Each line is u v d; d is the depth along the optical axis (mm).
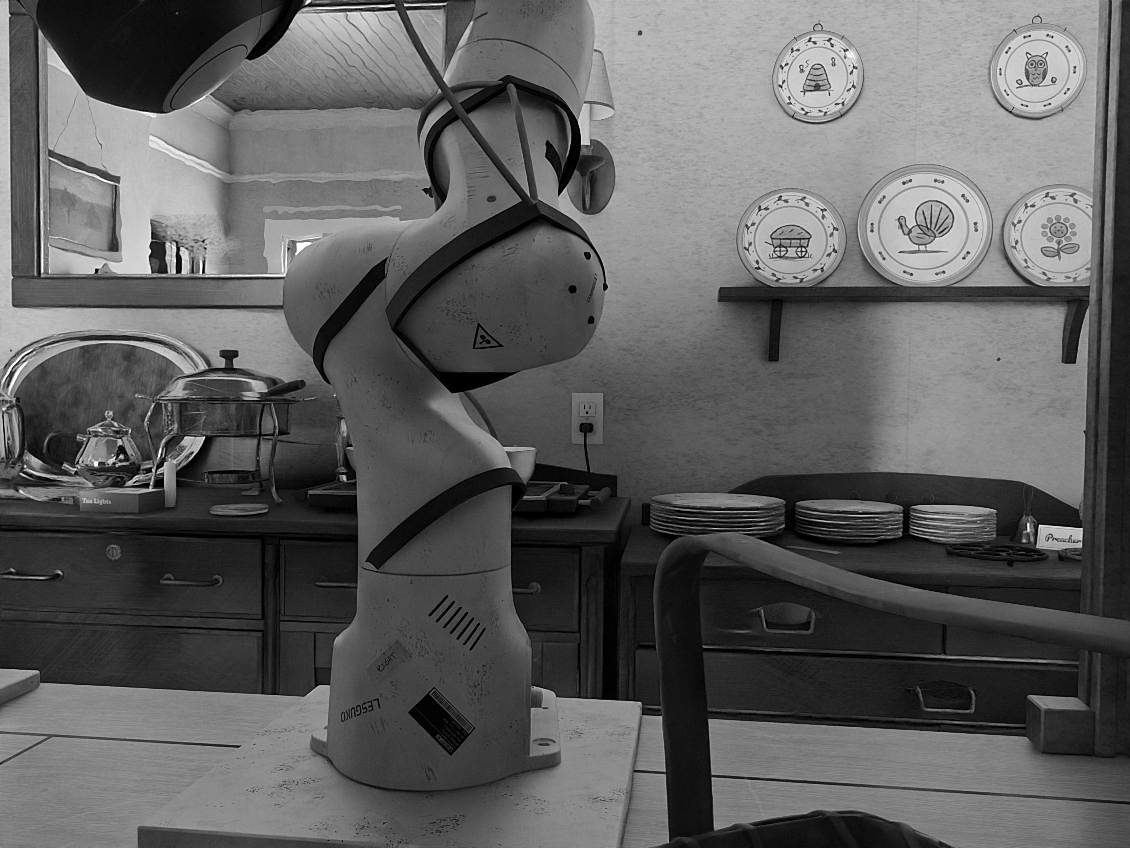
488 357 646
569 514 1822
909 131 2064
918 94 2059
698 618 360
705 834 355
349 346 680
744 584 1667
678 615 356
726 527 1866
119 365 2275
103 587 1758
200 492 2133
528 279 610
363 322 673
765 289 2011
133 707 859
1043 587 1586
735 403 2125
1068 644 210
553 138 726
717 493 2086
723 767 736
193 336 2267
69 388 2279
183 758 742
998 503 2029
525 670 689
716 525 1832
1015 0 2031
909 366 2079
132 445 2088
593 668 1648
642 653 1692
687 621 358
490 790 650
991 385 2060
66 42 448
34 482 2281
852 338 2091
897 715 1644
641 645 1836
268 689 1718
